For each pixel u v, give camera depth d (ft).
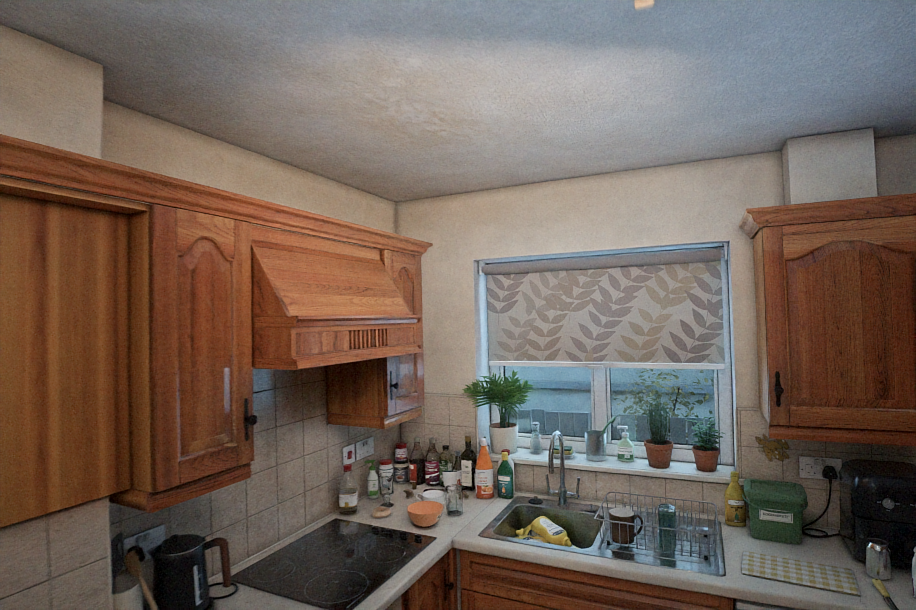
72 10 3.350
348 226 6.200
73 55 3.891
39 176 3.320
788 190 6.373
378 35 3.827
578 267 8.120
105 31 3.619
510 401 8.589
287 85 4.601
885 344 5.395
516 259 8.783
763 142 6.434
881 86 4.807
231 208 4.699
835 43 4.018
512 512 7.490
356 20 3.622
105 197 3.766
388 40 3.901
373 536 6.621
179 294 4.260
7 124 3.487
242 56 4.062
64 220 3.730
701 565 5.658
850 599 4.806
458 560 6.703
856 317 5.514
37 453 3.514
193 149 5.608
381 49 4.031
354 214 8.267
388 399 7.027
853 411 5.505
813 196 6.164
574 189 7.977
